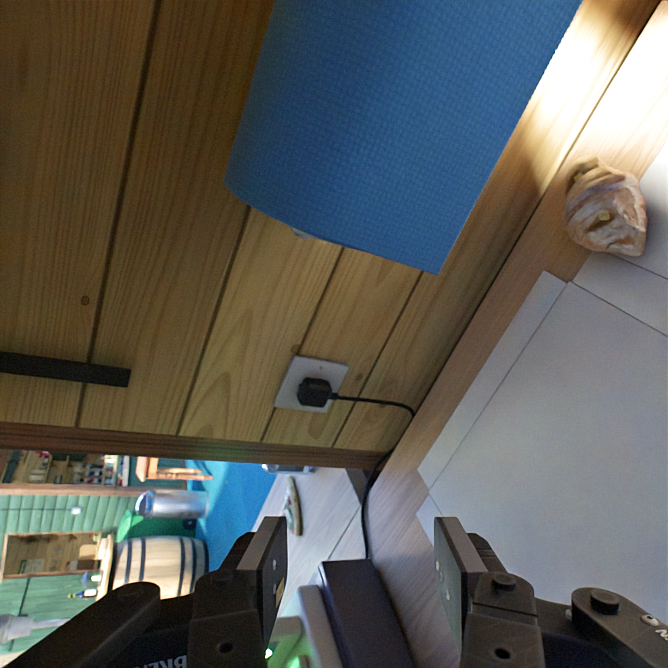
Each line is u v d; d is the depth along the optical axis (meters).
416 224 0.323
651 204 0.415
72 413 0.524
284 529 0.139
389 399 0.684
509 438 0.509
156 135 0.401
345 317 0.576
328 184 0.290
